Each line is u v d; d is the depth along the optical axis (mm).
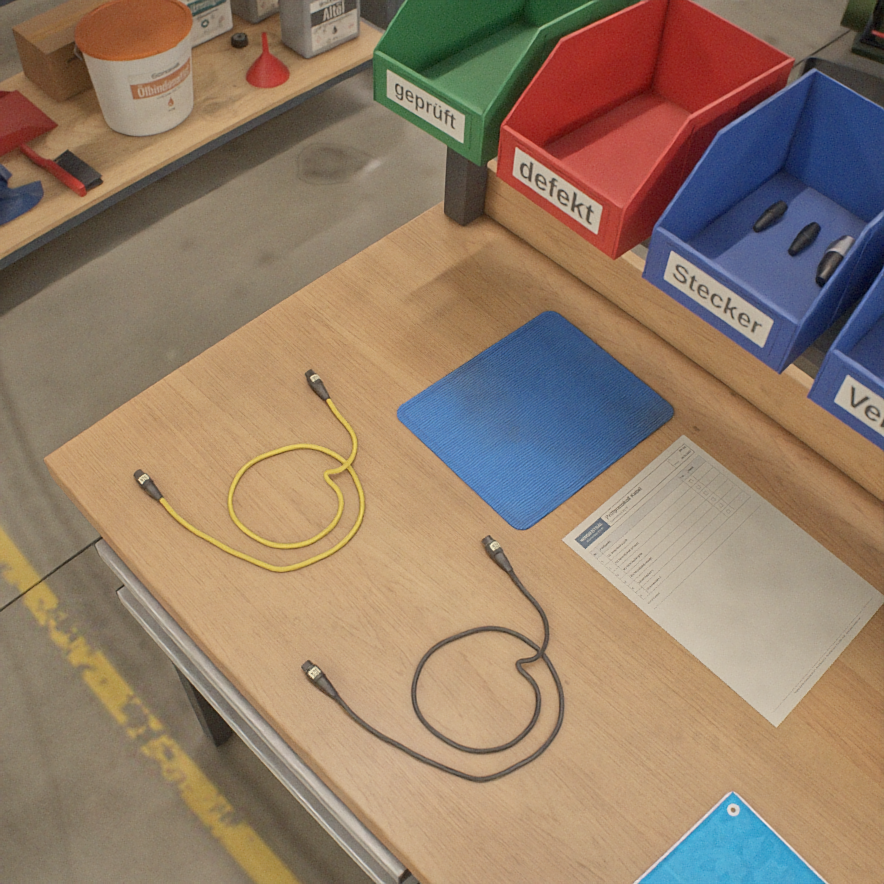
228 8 2789
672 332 1272
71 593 2029
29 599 2016
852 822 943
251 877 1725
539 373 1249
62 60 2558
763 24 3364
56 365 2369
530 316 1306
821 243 936
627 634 1056
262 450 1172
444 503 1140
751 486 1168
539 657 1025
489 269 1352
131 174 2470
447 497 1145
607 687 1021
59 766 1820
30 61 2620
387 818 937
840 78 2583
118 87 2419
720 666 1037
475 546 1110
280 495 1138
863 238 779
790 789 962
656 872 912
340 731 985
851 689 1025
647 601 1078
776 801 955
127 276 2543
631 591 1084
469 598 1074
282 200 2722
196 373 1234
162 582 1070
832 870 915
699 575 1098
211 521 1116
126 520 1112
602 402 1227
